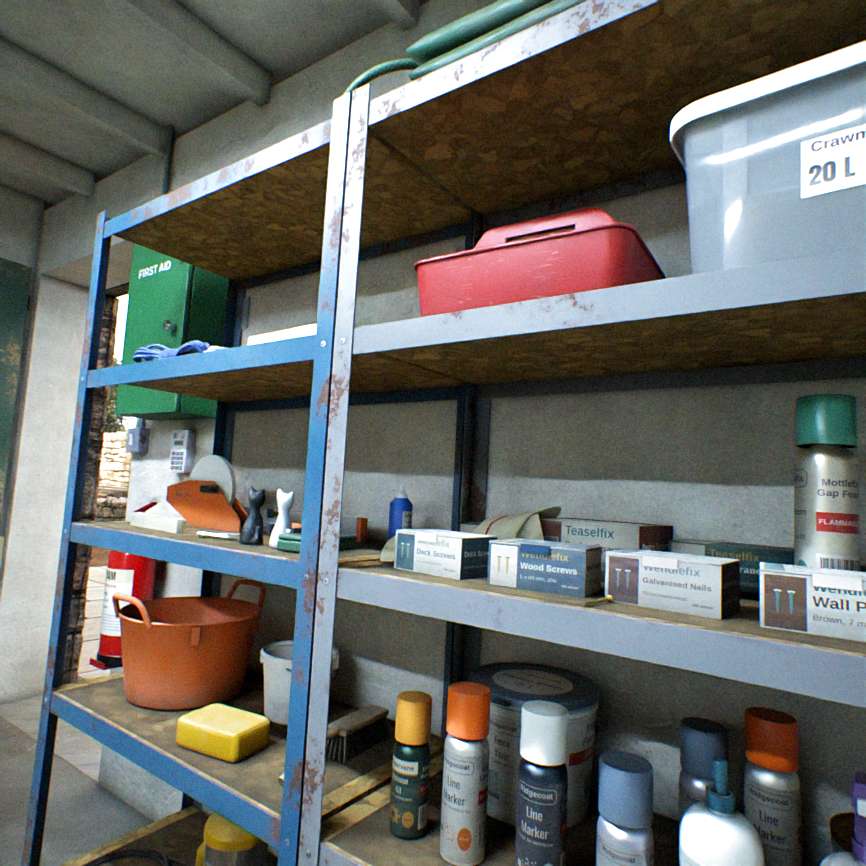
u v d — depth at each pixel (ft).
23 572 9.189
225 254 5.481
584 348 3.125
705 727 2.877
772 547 2.870
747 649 1.918
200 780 3.459
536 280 2.818
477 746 2.808
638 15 2.540
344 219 3.252
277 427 5.638
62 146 8.002
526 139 3.460
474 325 2.683
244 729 3.704
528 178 3.885
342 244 3.239
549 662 3.815
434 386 4.508
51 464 9.528
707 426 3.419
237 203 4.457
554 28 2.609
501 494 4.156
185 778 3.543
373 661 4.654
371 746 3.968
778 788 2.642
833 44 2.655
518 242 2.855
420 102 3.030
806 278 1.937
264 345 3.555
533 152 3.587
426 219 4.557
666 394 3.573
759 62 2.774
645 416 3.632
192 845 5.093
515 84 3.001
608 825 2.383
